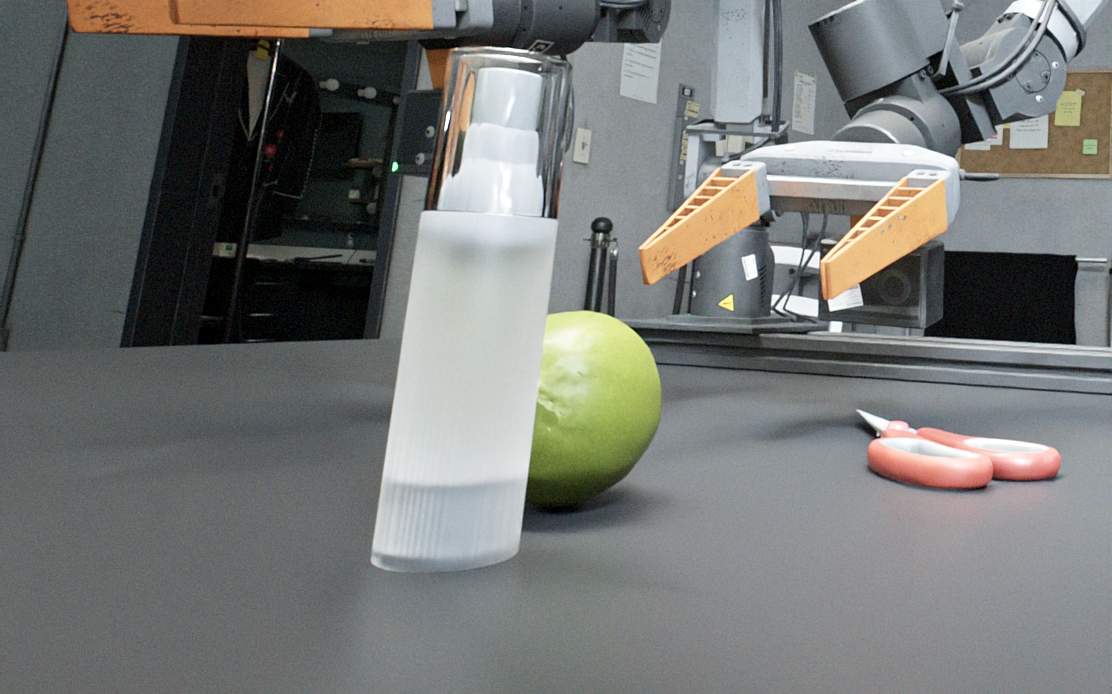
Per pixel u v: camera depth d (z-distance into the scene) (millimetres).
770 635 233
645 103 4019
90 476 368
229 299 4049
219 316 6017
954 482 405
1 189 3786
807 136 5226
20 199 3750
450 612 240
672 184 4146
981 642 235
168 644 213
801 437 532
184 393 599
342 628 226
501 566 279
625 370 346
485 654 215
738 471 430
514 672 206
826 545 315
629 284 3913
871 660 221
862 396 737
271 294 6293
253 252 6707
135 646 211
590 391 333
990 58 664
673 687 202
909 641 233
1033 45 671
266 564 271
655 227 4065
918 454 417
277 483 370
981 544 325
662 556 295
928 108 634
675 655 219
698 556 297
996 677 214
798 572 285
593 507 353
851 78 630
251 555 279
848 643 230
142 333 3496
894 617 250
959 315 5535
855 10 622
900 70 630
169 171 3585
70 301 3589
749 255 973
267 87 4206
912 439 463
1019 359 842
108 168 3659
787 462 457
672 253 489
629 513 347
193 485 361
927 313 601
